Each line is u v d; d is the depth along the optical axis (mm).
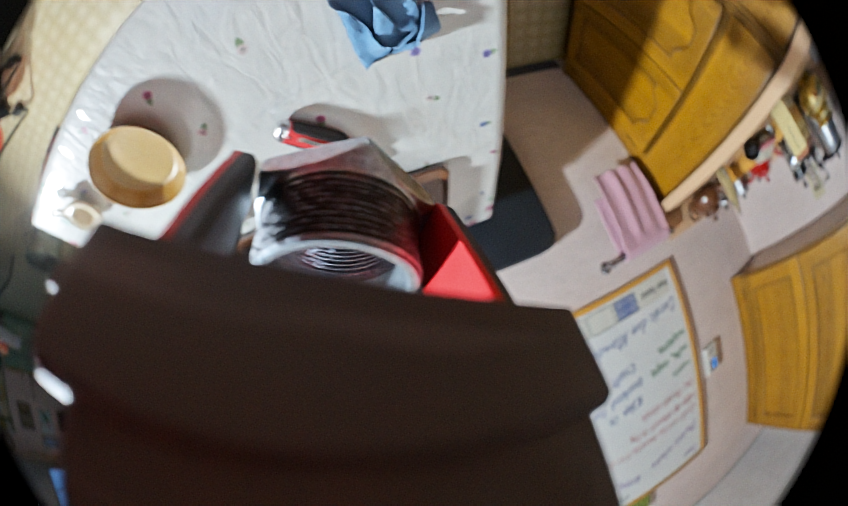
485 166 494
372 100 291
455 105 333
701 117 417
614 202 769
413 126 351
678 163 596
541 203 828
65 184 148
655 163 717
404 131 355
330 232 71
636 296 724
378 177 86
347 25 186
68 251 886
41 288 852
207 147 256
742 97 230
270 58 198
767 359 314
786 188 284
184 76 167
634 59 578
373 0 170
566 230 862
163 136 192
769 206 417
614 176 777
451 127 372
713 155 413
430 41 235
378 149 86
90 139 141
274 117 263
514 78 1098
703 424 464
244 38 167
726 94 283
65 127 101
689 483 381
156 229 329
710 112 373
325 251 124
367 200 80
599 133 933
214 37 150
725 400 460
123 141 174
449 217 98
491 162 487
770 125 216
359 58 227
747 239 604
